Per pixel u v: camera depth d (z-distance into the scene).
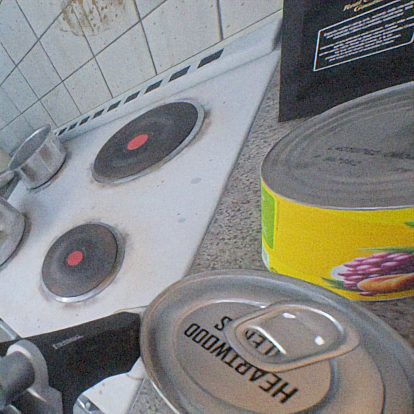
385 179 0.088
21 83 0.606
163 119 0.366
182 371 0.092
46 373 0.065
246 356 0.081
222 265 0.193
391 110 0.097
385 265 0.106
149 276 0.252
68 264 0.349
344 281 0.125
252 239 0.187
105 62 0.455
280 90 0.201
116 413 0.206
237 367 0.083
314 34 0.164
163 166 0.323
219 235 0.207
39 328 0.330
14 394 0.058
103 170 0.412
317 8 0.155
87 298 0.294
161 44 0.385
